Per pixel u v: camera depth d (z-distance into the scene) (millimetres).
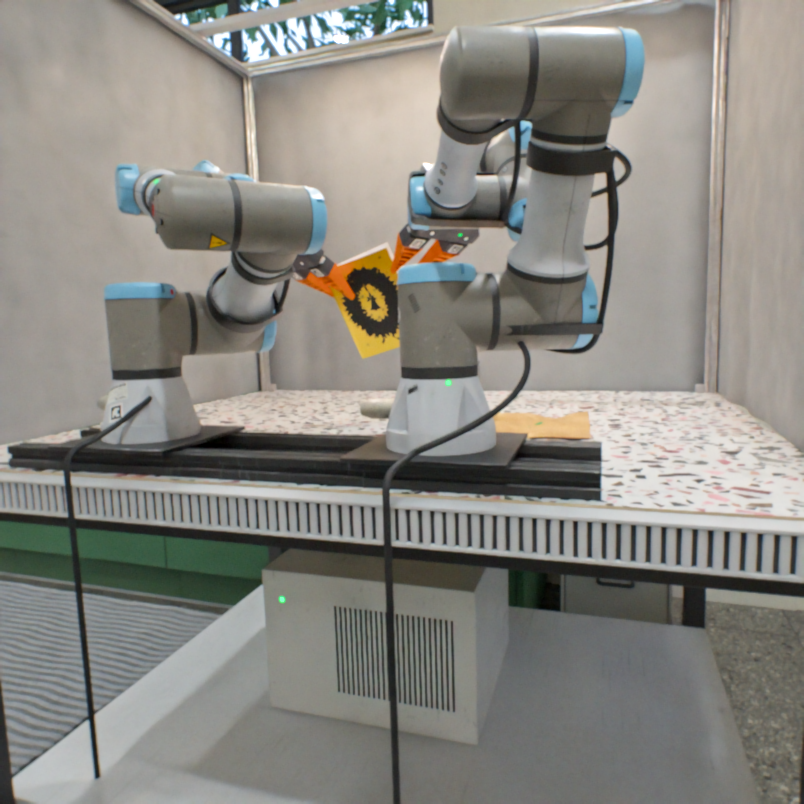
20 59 1044
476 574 1103
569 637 1421
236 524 681
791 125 867
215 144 1563
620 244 1448
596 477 591
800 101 821
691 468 711
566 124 561
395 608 1082
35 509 772
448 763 1026
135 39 1306
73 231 1158
